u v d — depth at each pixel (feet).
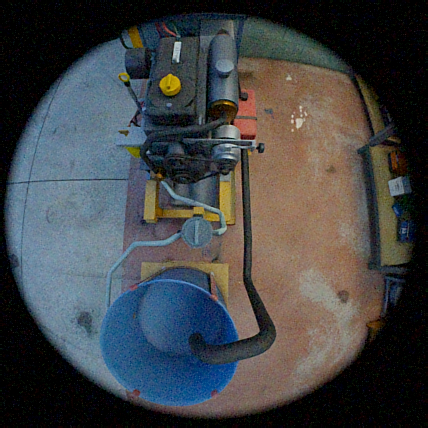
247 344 1.392
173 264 3.062
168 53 1.810
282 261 4.422
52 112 4.982
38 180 4.673
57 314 4.188
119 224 4.521
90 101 5.011
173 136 2.032
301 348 4.130
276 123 4.915
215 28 3.279
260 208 4.594
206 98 2.167
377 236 4.143
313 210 4.595
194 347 1.516
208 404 3.913
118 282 4.332
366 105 4.750
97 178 4.679
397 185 3.881
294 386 3.976
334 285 4.343
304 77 5.164
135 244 2.654
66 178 4.679
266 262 4.418
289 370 4.050
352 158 4.804
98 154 4.771
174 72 1.770
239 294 4.315
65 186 4.649
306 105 5.014
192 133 1.812
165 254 4.430
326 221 4.559
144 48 1.918
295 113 4.969
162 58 1.800
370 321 4.196
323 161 4.778
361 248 4.468
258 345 1.382
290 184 4.682
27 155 4.785
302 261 4.423
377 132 4.518
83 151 4.785
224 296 2.846
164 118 1.776
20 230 4.474
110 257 4.411
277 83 5.108
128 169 4.714
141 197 4.614
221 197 3.287
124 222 4.529
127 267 4.381
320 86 5.127
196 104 1.888
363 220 4.568
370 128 4.958
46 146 4.816
